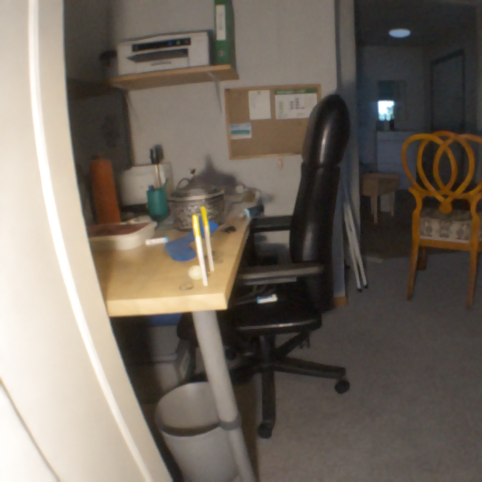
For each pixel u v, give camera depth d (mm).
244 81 1720
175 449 877
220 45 1387
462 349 1674
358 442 1159
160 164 1574
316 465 1064
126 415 610
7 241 361
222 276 741
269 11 1638
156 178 1497
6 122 356
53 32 430
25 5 356
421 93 5908
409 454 1096
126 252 911
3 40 326
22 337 369
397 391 1415
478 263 2747
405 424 1233
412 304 2151
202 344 727
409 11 3748
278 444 1151
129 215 1330
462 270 2627
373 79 5704
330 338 1823
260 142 1812
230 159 1804
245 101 1739
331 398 1387
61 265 485
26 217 404
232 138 1778
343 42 2327
